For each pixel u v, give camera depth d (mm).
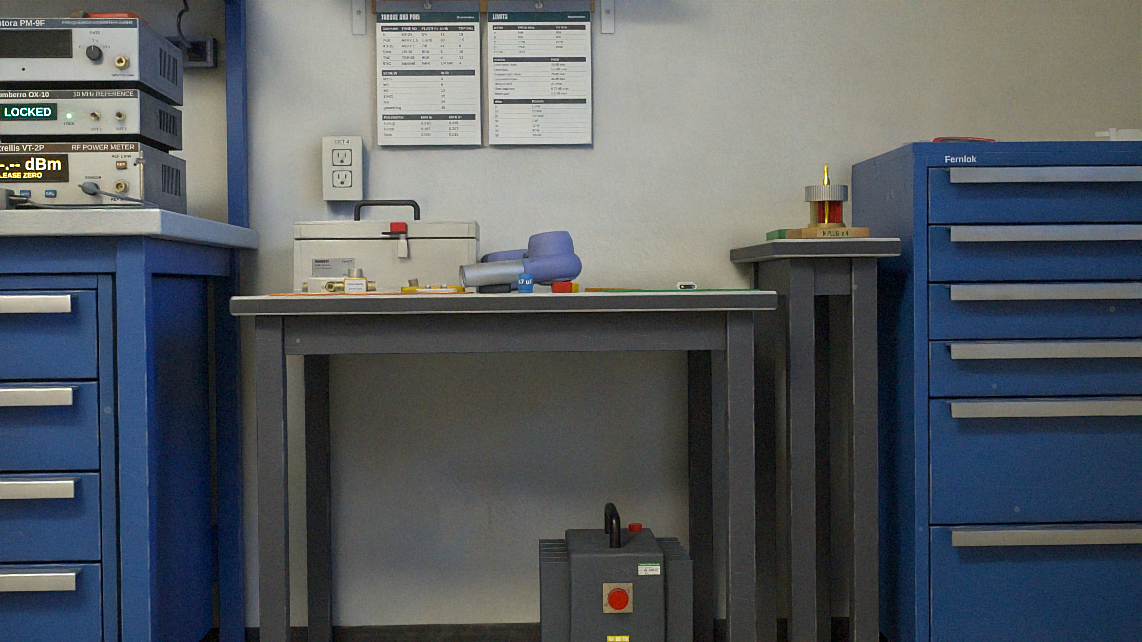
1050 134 2823
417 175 2786
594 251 2799
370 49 2778
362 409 2791
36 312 2033
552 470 2806
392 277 2475
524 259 2319
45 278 2066
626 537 2505
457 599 2805
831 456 2822
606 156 2796
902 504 2443
